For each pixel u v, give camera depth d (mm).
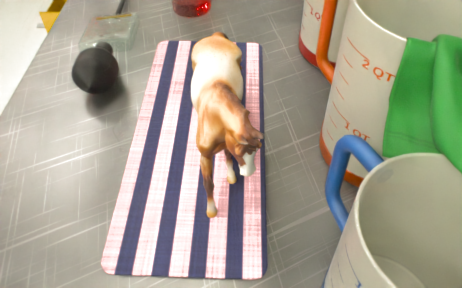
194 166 439
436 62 261
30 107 500
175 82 529
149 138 465
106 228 391
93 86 482
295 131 476
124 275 361
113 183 426
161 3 662
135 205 406
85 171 436
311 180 430
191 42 587
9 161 444
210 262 367
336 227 393
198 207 405
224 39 388
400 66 281
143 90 522
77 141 464
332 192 352
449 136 252
